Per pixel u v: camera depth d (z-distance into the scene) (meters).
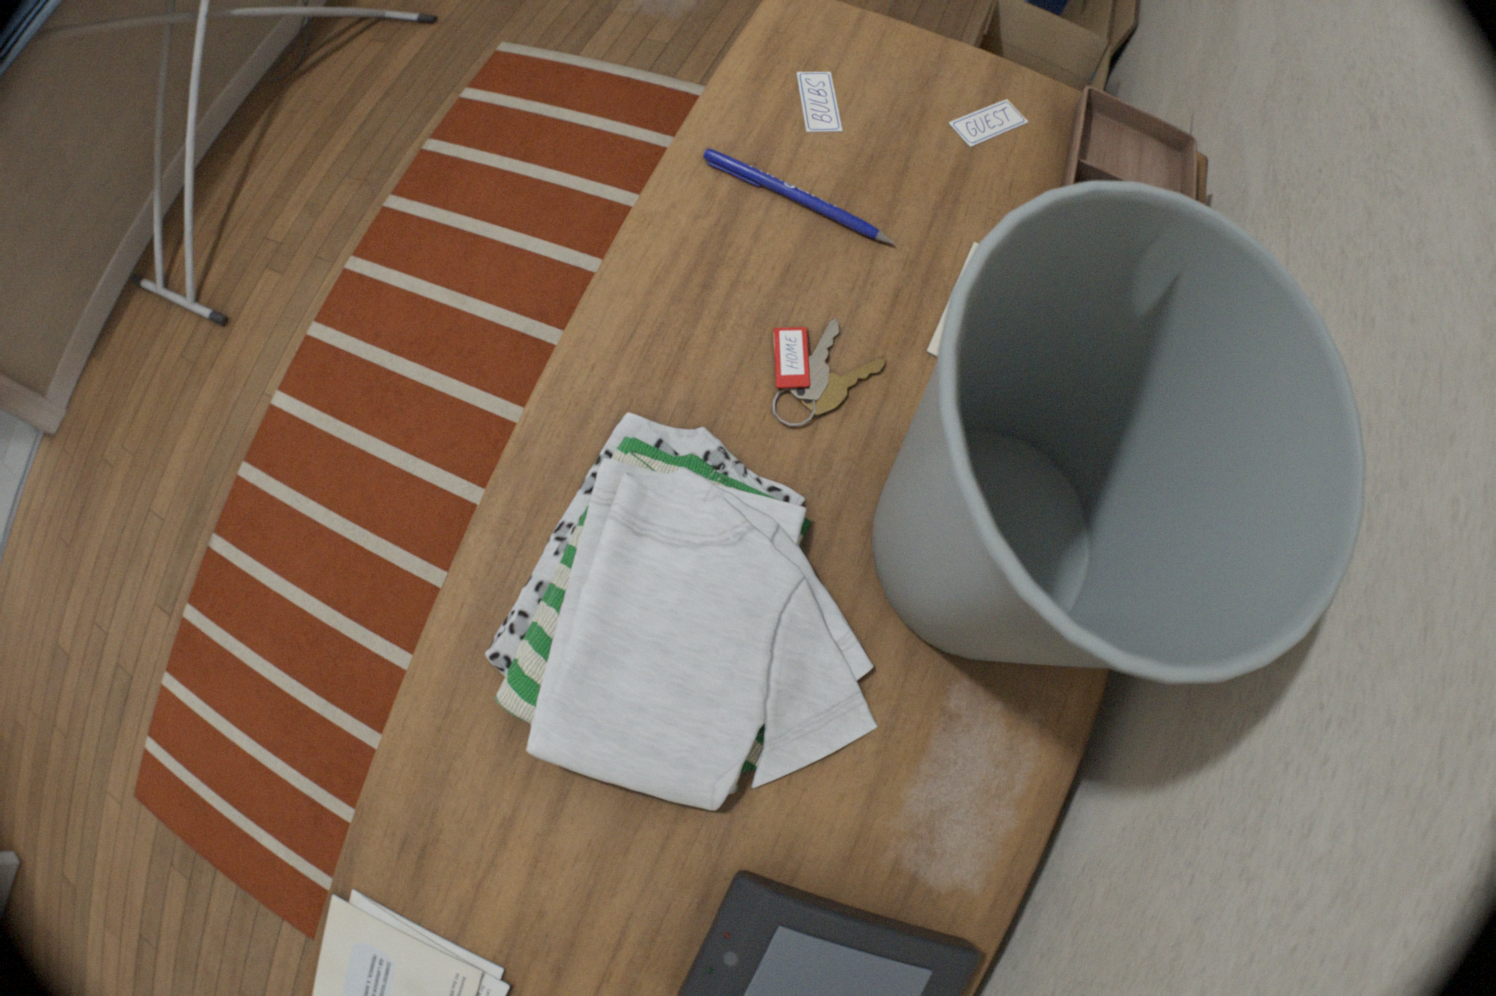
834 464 0.464
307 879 1.104
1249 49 0.523
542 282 1.370
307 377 1.330
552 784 0.419
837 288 0.492
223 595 1.228
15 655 1.179
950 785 0.419
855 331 0.485
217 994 1.025
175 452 1.299
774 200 0.508
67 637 1.198
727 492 0.434
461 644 0.438
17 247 1.014
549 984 0.387
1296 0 0.418
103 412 1.323
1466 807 0.140
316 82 1.527
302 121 1.495
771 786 0.420
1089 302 0.312
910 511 0.312
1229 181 0.535
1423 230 0.248
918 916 0.399
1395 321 0.268
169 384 1.336
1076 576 0.442
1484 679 0.155
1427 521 0.216
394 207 1.418
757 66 0.539
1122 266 0.283
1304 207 0.389
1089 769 0.456
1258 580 0.255
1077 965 0.339
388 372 1.330
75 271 1.226
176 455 1.298
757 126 0.524
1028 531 0.449
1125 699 0.451
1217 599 0.277
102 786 1.122
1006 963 0.419
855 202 0.508
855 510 0.457
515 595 0.445
